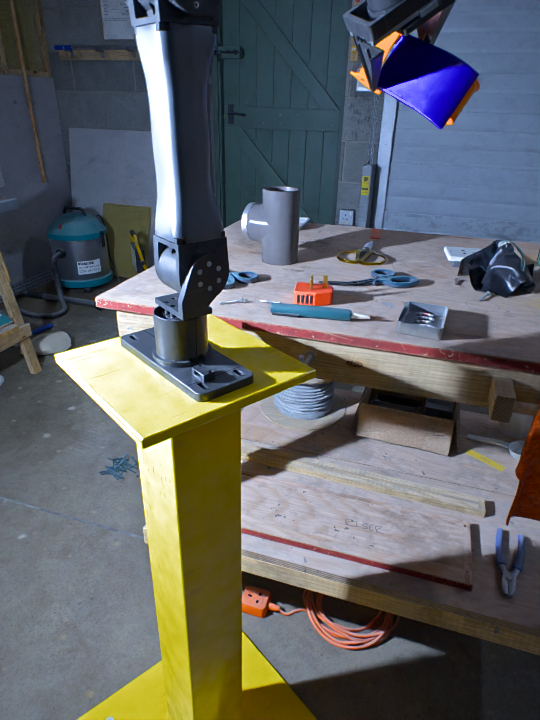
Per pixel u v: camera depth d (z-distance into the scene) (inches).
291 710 40.12
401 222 117.00
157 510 26.93
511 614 35.41
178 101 18.45
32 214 131.12
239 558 29.58
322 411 56.24
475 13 97.94
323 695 41.67
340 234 50.94
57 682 42.10
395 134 110.32
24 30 121.13
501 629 35.40
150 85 18.95
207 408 20.54
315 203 130.85
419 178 112.25
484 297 34.75
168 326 22.11
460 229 113.78
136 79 124.55
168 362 22.72
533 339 28.95
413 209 115.35
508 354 27.11
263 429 54.65
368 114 112.27
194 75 18.38
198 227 20.65
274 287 35.98
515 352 27.36
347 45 110.97
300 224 51.36
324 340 29.61
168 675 34.51
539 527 42.81
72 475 65.10
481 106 103.68
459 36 100.18
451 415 54.18
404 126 109.18
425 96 26.92
